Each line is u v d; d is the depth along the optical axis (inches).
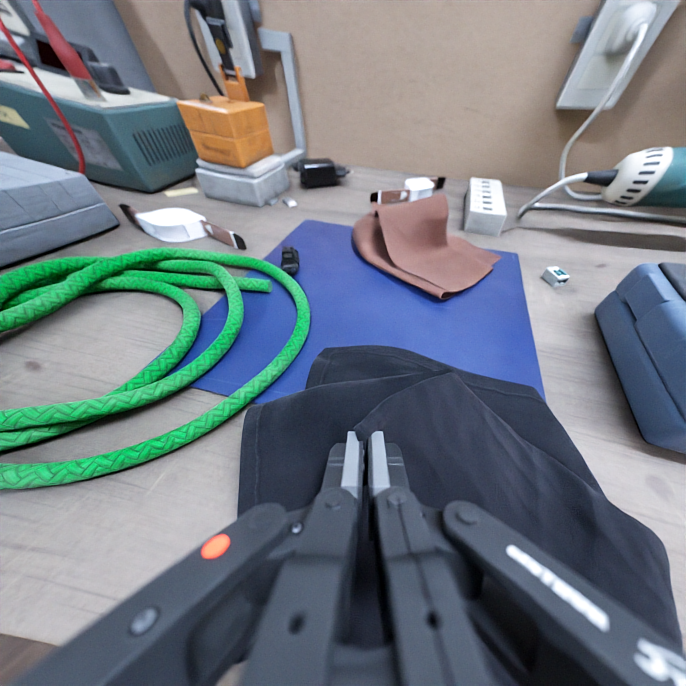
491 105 16.77
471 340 8.36
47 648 27.46
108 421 6.22
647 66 14.93
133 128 13.14
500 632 2.48
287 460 5.09
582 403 7.17
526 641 2.44
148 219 11.24
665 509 5.61
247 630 2.49
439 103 17.23
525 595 2.11
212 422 5.90
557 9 14.32
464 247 12.18
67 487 5.35
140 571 4.58
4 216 9.26
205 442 5.98
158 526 4.96
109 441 5.92
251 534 2.54
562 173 16.18
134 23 18.96
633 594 4.03
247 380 6.97
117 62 18.84
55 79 14.09
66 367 7.12
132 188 14.75
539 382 7.40
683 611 4.68
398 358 6.29
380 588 2.79
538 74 15.64
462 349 8.09
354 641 4.02
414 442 4.82
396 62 16.54
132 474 5.51
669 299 6.85
